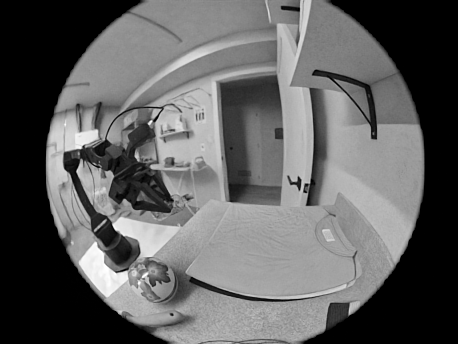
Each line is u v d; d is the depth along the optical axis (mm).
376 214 111
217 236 236
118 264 136
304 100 390
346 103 236
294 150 721
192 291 116
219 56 913
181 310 64
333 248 136
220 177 1596
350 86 152
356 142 226
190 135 1597
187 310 68
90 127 931
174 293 91
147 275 86
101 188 1187
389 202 74
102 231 149
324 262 116
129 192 132
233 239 225
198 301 95
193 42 743
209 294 115
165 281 96
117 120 1639
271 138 2397
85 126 784
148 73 1054
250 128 2479
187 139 1630
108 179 1522
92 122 879
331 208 320
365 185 181
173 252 211
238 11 335
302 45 90
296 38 385
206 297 107
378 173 129
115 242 176
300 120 495
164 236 358
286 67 562
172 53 834
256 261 162
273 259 161
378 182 127
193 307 79
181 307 71
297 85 249
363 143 191
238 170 2822
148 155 2069
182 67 995
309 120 407
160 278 95
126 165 149
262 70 1057
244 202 2036
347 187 279
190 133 1588
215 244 211
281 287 98
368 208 151
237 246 204
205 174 1680
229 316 67
